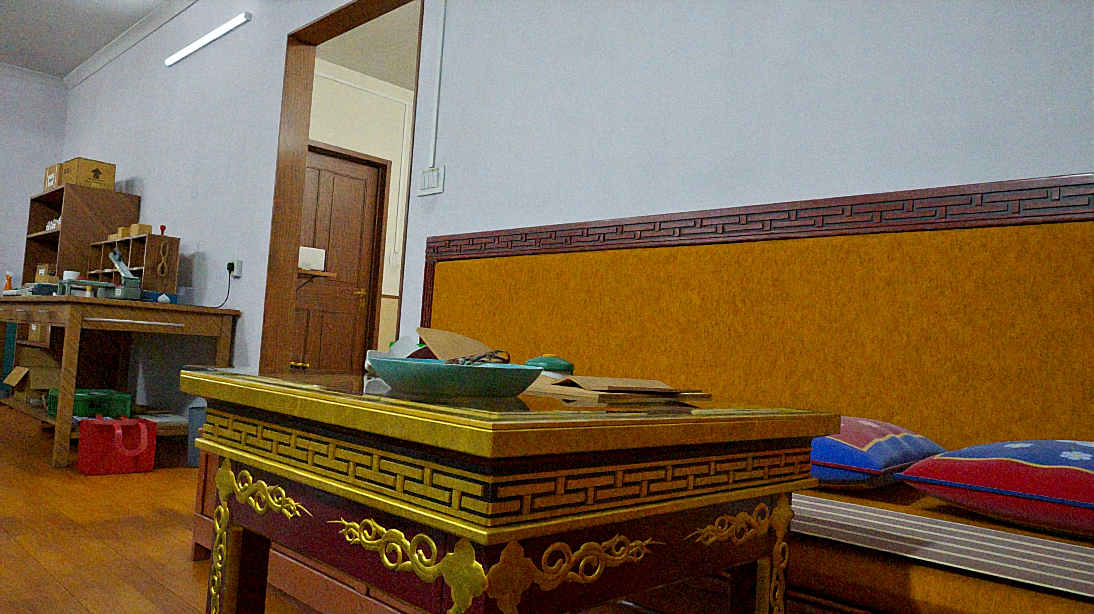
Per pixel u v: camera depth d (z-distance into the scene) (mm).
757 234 1808
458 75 2829
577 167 2365
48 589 1849
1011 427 1393
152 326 3663
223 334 3897
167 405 4549
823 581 901
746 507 746
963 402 1451
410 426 523
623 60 2271
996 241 1437
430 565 547
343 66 5946
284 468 672
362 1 3380
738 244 1837
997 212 1458
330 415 597
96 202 4989
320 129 5825
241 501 762
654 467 619
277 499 714
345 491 600
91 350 4975
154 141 5103
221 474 799
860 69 1763
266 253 3806
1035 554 886
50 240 5550
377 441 587
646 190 2169
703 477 667
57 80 6681
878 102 1728
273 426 703
